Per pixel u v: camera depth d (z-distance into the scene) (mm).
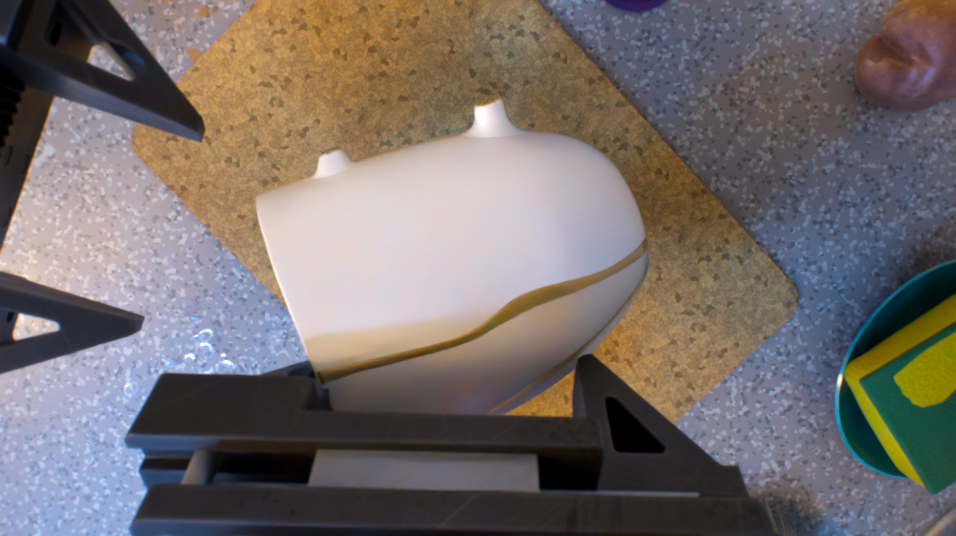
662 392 349
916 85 310
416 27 330
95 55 333
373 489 111
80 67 150
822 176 341
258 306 346
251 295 346
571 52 331
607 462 146
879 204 342
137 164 339
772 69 335
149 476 127
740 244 341
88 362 349
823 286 346
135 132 334
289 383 131
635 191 338
